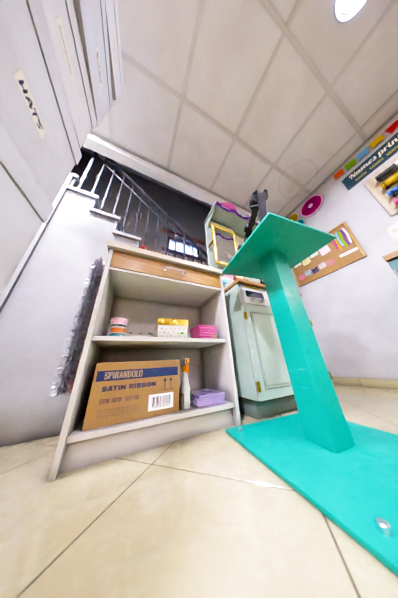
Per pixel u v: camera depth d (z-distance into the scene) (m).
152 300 1.093
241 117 1.418
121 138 1.505
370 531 0.243
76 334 0.594
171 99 1.300
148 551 0.244
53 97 0.354
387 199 1.414
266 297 1.118
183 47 1.089
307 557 0.225
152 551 0.243
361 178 1.616
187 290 0.974
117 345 0.761
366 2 0.981
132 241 1.309
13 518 0.312
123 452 0.518
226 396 0.799
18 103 0.273
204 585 0.203
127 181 2.885
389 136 1.468
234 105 1.350
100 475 0.424
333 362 1.638
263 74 1.208
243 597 0.191
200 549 0.242
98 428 0.517
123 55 1.104
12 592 0.206
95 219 1.236
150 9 0.968
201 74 1.196
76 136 0.460
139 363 0.653
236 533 0.262
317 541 0.244
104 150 1.505
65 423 0.464
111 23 0.568
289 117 1.433
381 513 0.270
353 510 0.278
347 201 1.712
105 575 0.218
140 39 1.055
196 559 0.230
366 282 1.482
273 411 0.818
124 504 0.330
